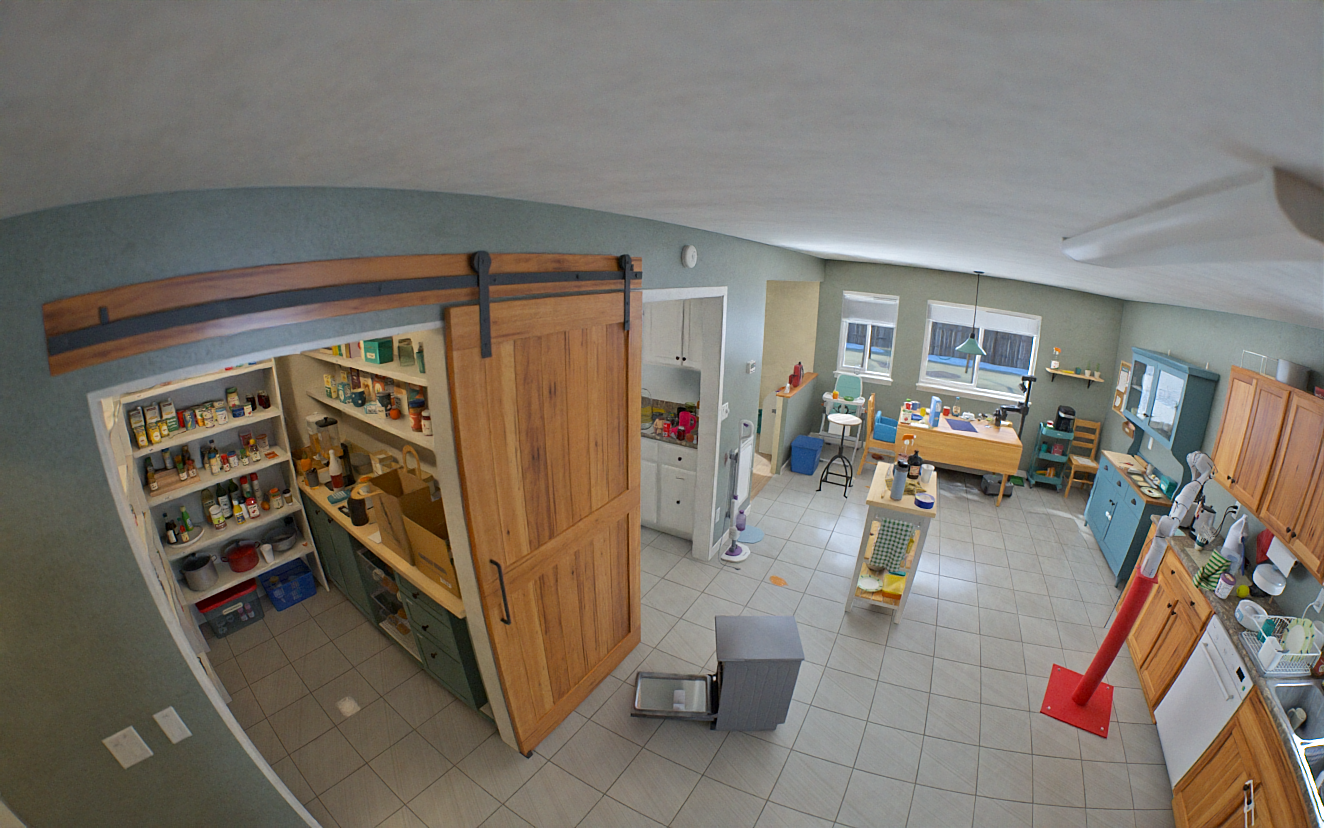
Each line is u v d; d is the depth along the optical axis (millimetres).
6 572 269
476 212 1369
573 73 488
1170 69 194
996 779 1535
